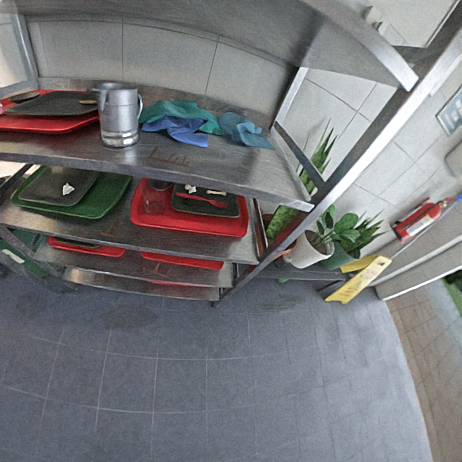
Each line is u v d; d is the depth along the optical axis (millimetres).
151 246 436
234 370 851
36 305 696
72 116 273
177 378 750
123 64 375
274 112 534
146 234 453
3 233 354
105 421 512
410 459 527
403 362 1107
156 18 268
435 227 961
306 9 91
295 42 193
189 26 305
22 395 423
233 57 390
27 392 442
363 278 1130
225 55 385
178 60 389
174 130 304
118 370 682
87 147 227
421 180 728
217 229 533
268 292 1245
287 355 977
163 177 252
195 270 706
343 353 1065
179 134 326
